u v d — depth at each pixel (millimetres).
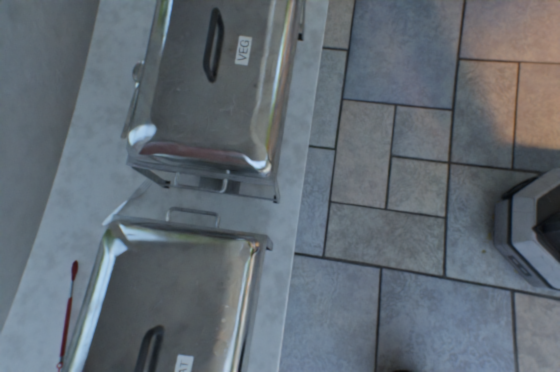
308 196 1935
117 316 782
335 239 1884
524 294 1807
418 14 2133
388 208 1910
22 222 1423
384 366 1757
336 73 2079
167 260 802
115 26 1320
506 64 2050
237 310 784
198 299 783
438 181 1930
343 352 1773
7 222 1361
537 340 1767
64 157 1226
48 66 1458
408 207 1907
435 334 1779
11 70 1313
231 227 1160
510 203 1719
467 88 2030
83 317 791
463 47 2080
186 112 873
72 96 1605
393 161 1960
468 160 1948
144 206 1184
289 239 1146
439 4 2139
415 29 2115
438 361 1756
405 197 1918
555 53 2050
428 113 2010
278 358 1077
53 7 1466
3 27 1270
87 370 764
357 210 1911
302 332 1797
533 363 1749
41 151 1455
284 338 1794
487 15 2113
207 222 1166
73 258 1157
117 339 773
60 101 1540
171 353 763
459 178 1929
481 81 2035
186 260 800
